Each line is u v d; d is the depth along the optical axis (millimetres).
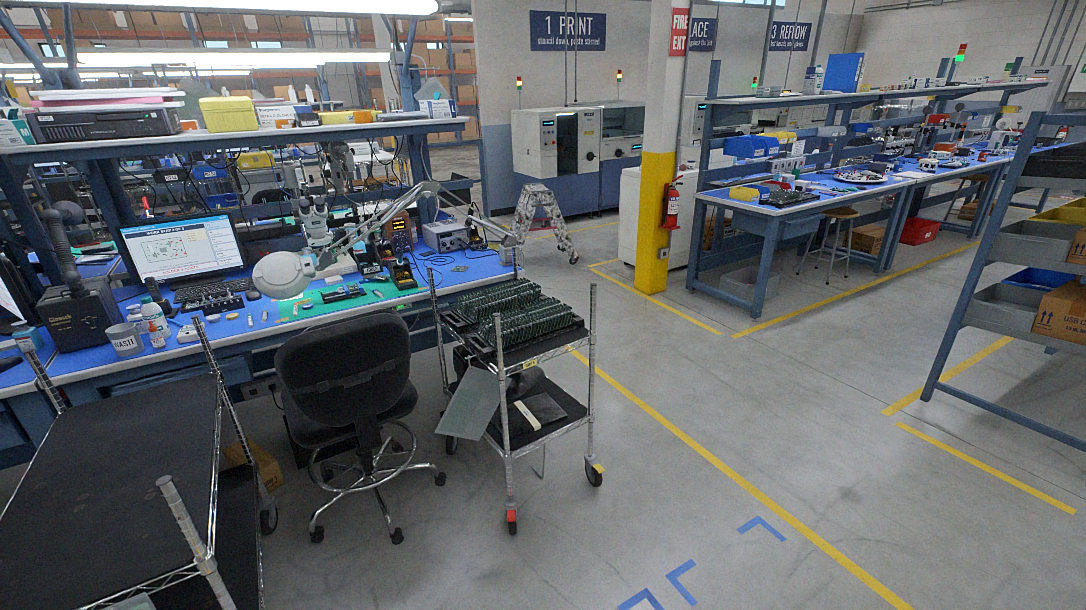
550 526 2042
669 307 3950
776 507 2097
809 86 3673
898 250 5047
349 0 1926
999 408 2448
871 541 1933
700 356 3247
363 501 2193
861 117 8767
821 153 4436
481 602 1751
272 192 3774
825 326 3581
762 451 2412
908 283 4259
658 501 2146
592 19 6446
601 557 1902
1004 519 2009
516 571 1858
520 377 2293
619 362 3207
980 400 2511
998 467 2271
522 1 5916
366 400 1675
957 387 2850
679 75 3478
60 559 1057
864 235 4774
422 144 2808
